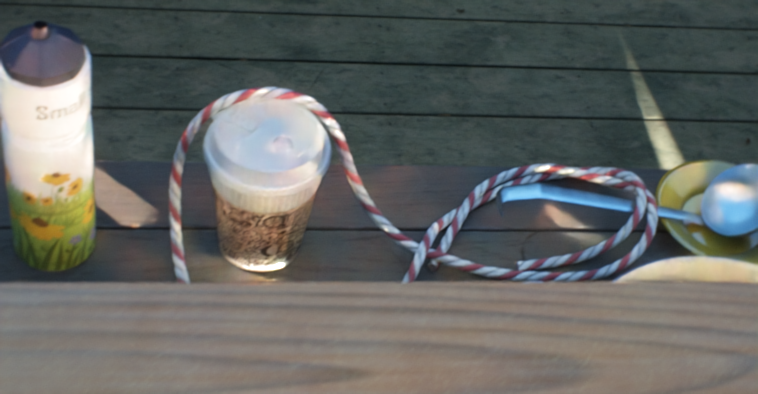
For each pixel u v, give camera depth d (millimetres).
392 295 477
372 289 477
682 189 1082
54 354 438
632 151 2389
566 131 2403
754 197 1071
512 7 2649
